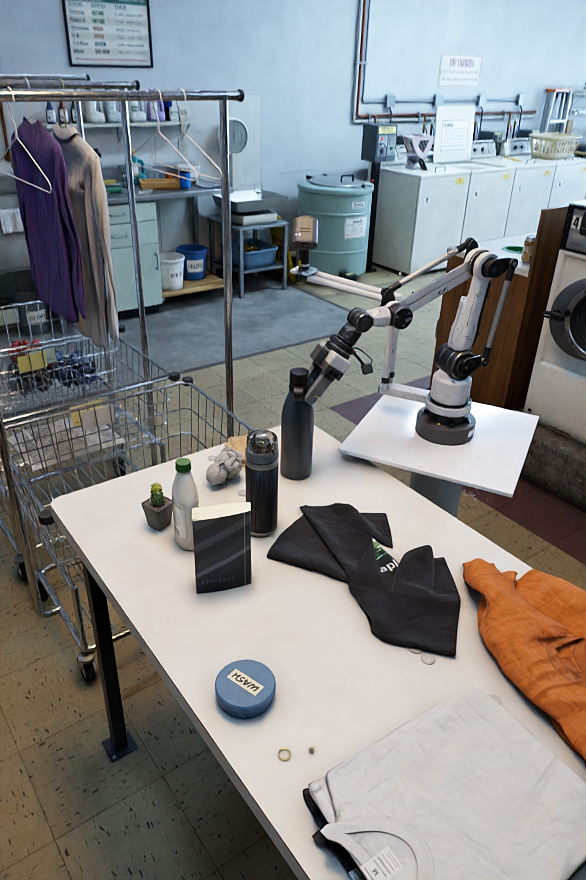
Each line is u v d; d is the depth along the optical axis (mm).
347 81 6019
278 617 1249
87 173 2124
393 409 1933
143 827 1752
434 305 5608
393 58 6210
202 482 1637
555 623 1196
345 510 1523
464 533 1490
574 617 1200
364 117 6291
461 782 924
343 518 1509
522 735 988
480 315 1671
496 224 6716
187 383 2475
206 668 1140
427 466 1665
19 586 2525
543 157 7121
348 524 1491
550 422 3220
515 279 3196
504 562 1407
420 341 4872
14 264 4376
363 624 1240
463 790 915
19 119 4595
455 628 1232
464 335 1661
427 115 6689
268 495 1401
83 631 2028
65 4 4472
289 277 6201
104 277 2295
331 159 6265
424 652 1185
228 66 5313
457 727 996
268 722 1051
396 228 6249
